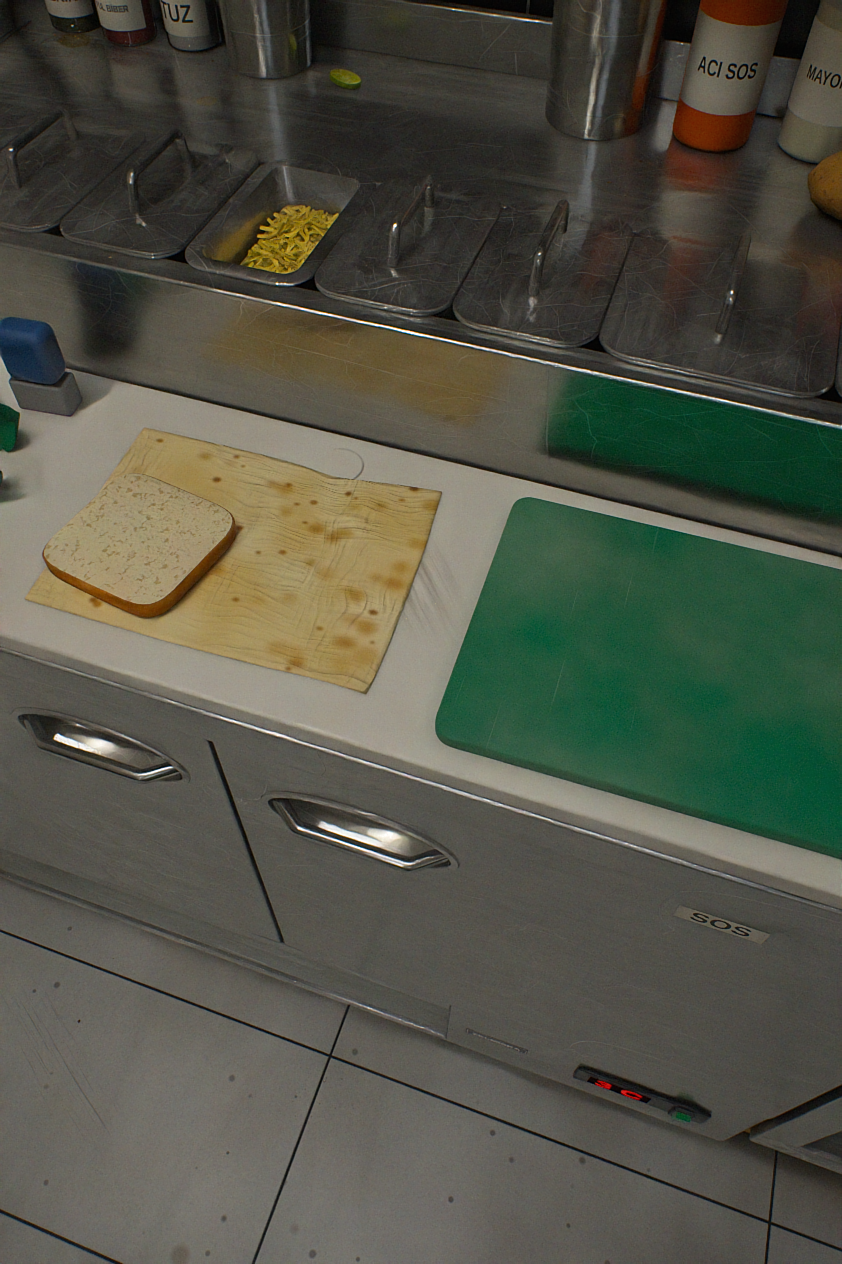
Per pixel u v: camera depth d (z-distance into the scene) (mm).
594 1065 1003
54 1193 1159
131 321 728
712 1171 1181
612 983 771
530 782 560
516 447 697
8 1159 1181
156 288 693
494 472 725
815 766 555
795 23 810
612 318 651
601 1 727
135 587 625
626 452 666
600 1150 1194
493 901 714
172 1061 1252
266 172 771
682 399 616
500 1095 1232
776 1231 1143
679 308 651
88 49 919
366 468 722
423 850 710
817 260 697
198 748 671
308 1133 1202
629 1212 1154
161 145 725
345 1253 1125
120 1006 1294
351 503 696
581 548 658
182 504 673
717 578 642
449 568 661
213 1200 1157
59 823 949
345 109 847
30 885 1243
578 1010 860
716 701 582
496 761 568
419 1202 1158
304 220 768
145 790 781
